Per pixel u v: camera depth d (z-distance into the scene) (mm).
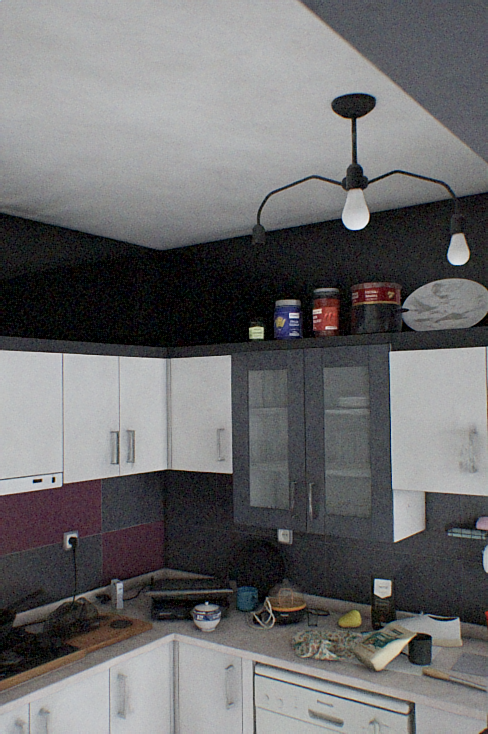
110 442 2923
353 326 2713
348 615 2805
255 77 1698
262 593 3196
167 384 3216
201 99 1820
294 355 2814
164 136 2076
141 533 3507
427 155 2272
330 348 2718
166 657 2770
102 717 2491
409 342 2550
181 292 3612
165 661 2764
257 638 2700
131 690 2610
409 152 2242
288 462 2821
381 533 2577
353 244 3033
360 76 1700
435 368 2468
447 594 2754
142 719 2652
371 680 2291
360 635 2662
